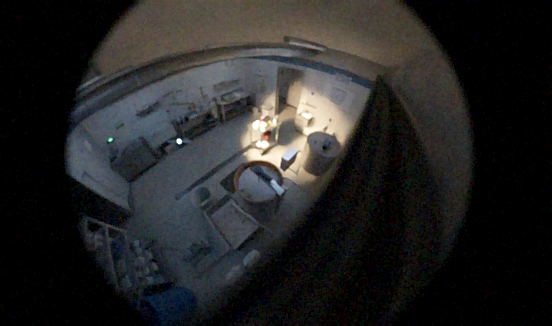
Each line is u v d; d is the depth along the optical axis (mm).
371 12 136
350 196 108
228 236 2062
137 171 2624
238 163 3338
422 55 208
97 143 1652
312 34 690
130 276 748
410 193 88
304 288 55
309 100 3341
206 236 2064
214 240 2034
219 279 1563
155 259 1449
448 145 82
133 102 2121
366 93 2153
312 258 74
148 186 2609
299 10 245
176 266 1566
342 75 2294
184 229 2082
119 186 1981
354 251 74
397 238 75
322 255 75
